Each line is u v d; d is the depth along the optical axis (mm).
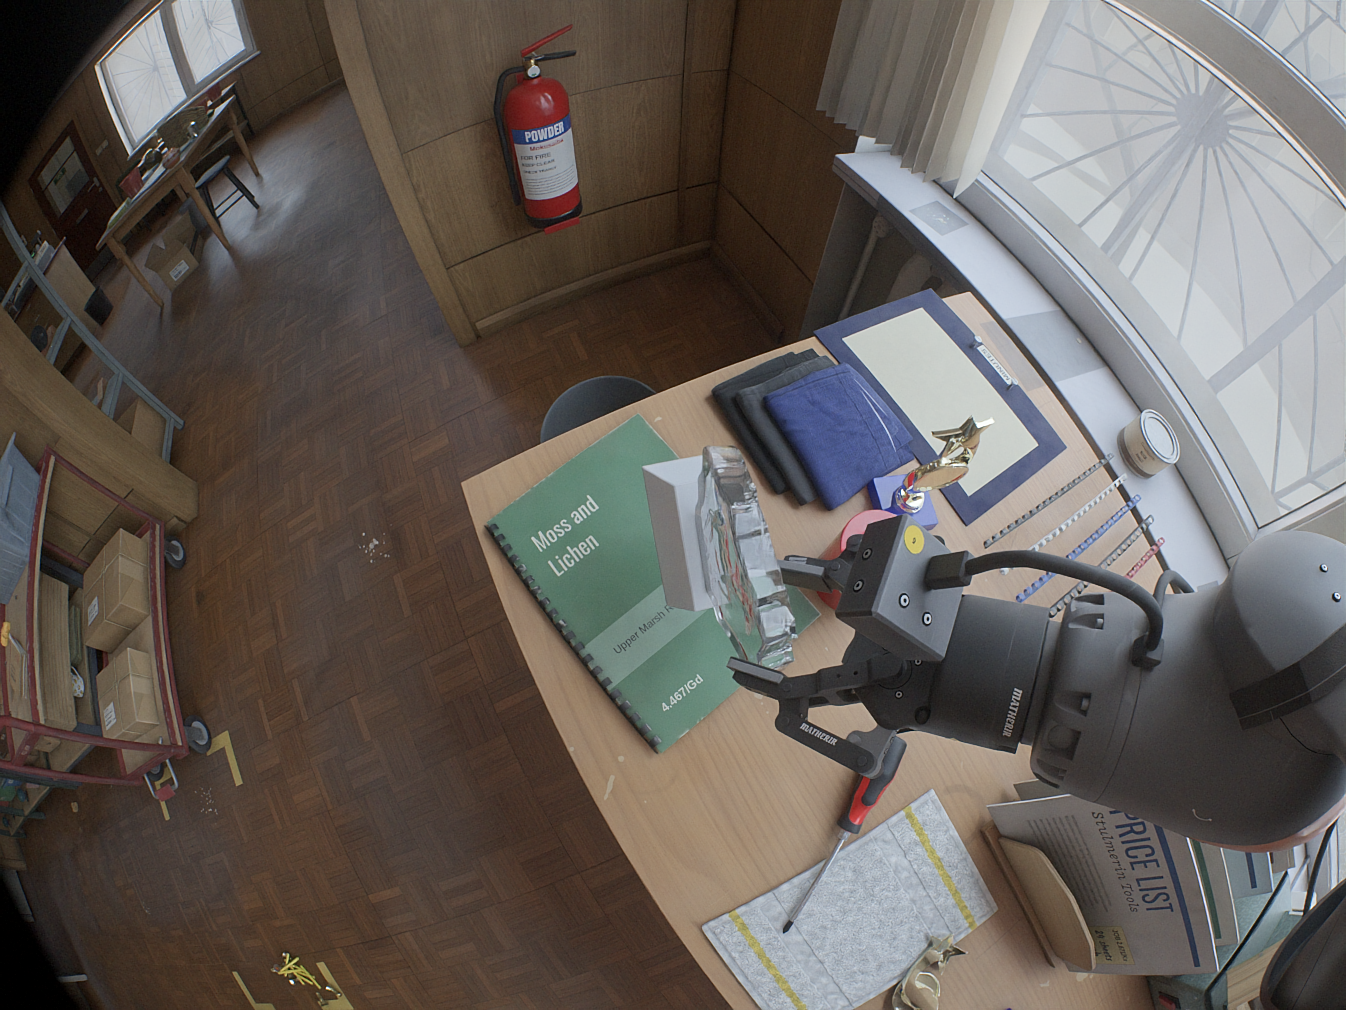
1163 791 144
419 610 1140
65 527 556
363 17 398
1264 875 255
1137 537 561
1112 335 677
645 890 990
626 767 447
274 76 1750
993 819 448
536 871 971
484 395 1360
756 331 1532
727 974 383
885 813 456
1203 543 621
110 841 535
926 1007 361
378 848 915
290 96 2084
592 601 489
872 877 428
